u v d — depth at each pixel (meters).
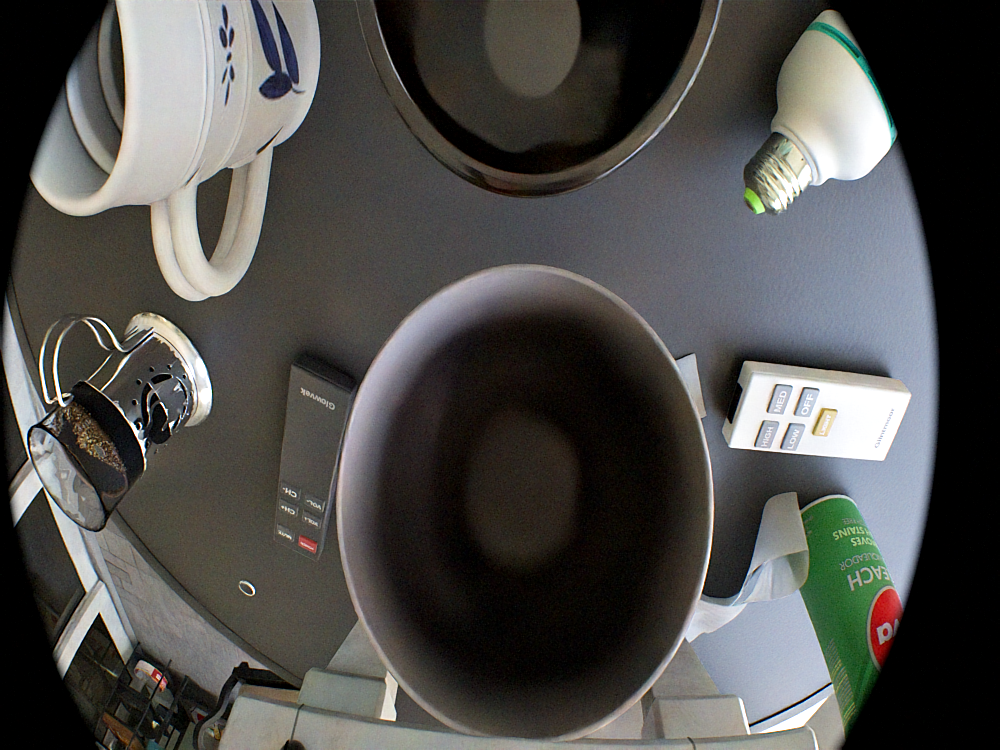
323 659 0.506
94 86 0.161
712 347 0.254
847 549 0.256
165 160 0.138
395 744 0.077
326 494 0.335
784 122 0.164
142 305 0.305
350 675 0.108
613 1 0.136
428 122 0.104
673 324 0.252
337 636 0.474
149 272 0.290
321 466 0.322
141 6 0.104
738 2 0.174
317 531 0.359
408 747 0.076
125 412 0.257
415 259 0.258
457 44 0.189
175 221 0.160
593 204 0.229
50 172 0.133
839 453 0.250
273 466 0.360
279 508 0.350
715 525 0.318
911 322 0.222
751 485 0.296
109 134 0.168
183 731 2.502
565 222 0.235
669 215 0.225
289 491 0.337
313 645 0.494
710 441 0.285
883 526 0.295
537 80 0.201
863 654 0.210
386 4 0.098
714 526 0.318
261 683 1.432
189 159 0.148
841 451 0.249
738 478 0.295
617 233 0.233
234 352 0.311
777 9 0.171
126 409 0.258
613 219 0.230
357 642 0.117
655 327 0.254
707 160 0.209
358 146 0.233
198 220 0.266
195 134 0.142
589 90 0.143
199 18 0.125
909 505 0.282
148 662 2.347
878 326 0.229
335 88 0.220
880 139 0.140
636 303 0.250
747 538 0.319
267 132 0.197
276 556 0.421
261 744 0.077
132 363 0.275
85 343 0.333
